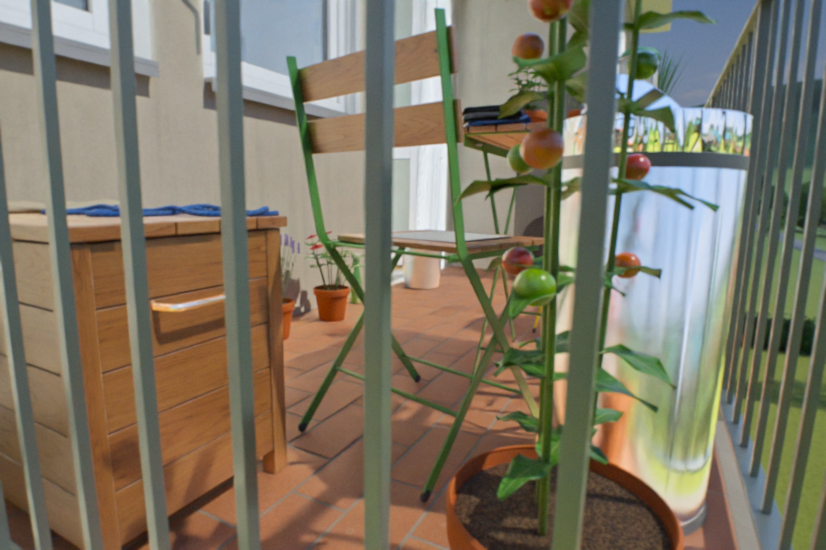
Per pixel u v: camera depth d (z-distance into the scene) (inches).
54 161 15.72
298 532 30.05
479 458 23.37
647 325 27.70
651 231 26.91
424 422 45.35
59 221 16.03
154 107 58.22
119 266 24.30
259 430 34.55
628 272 20.95
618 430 29.15
